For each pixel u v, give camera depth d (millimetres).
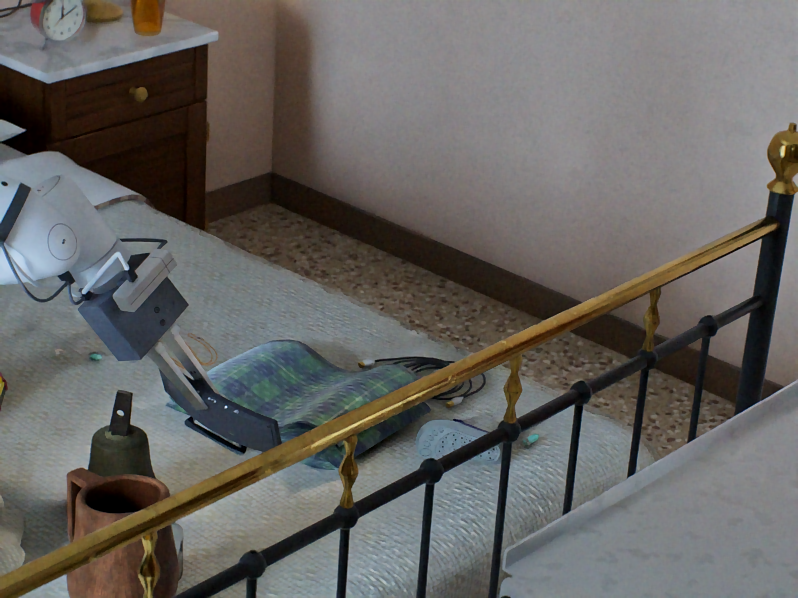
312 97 4698
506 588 1788
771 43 3776
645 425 3965
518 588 1782
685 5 3886
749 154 3884
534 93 4218
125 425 2482
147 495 2284
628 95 4046
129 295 2320
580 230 4241
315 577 2423
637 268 4163
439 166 4475
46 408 2784
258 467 1930
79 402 2792
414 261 4604
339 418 2023
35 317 3043
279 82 4762
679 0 3892
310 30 4636
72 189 2328
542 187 4280
